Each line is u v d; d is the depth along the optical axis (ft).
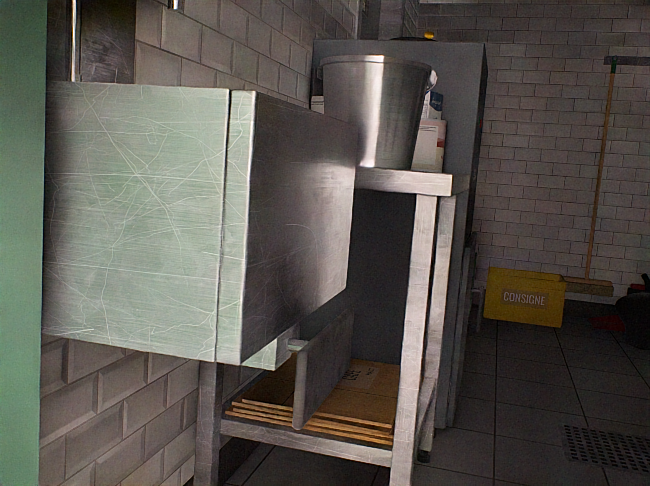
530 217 12.430
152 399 3.881
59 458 3.062
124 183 1.863
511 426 6.726
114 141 1.858
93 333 1.944
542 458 6.014
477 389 7.797
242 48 4.624
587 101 11.948
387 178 3.700
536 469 5.778
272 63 5.233
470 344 9.816
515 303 11.513
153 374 3.861
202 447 4.303
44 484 2.974
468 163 5.798
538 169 12.301
